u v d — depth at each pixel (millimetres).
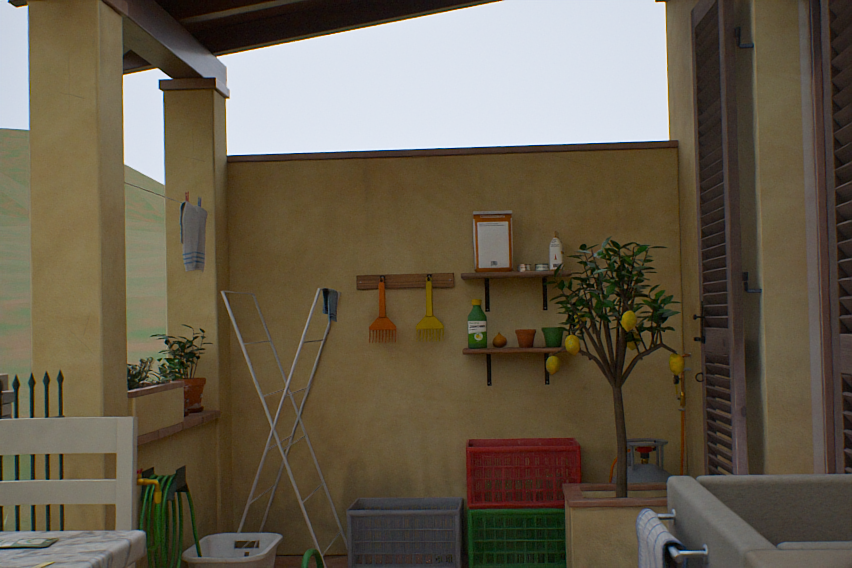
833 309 2556
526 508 4930
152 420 4145
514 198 5332
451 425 5321
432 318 5282
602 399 5272
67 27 3713
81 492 2343
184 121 5205
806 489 1930
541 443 5263
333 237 5390
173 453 4479
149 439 4104
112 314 3774
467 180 5351
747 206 3839
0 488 2347
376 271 5369
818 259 3610
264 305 5404
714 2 3838
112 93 3828
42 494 2351
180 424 4502
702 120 4136
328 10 5385
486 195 5342
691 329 5034
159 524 3802
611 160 5303
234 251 5423
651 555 1750
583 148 5300
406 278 5342
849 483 1926
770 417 3620
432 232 5355
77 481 2345
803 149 3639
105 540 1964
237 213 5428
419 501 5295
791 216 3635
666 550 1817
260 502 5376
